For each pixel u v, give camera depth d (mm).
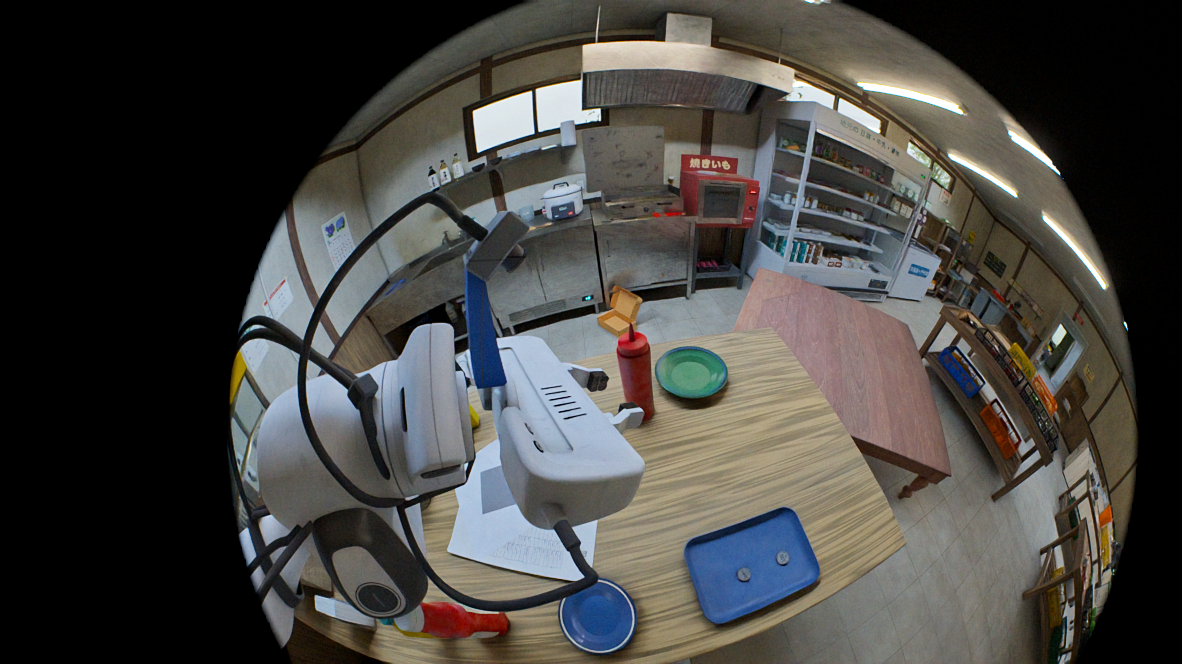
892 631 974
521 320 2005
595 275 1898
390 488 99
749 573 399
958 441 1677
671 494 475
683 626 357
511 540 409
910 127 1126
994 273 2899
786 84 768
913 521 1322
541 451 137
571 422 174
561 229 1505
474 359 132
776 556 414
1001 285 2839
